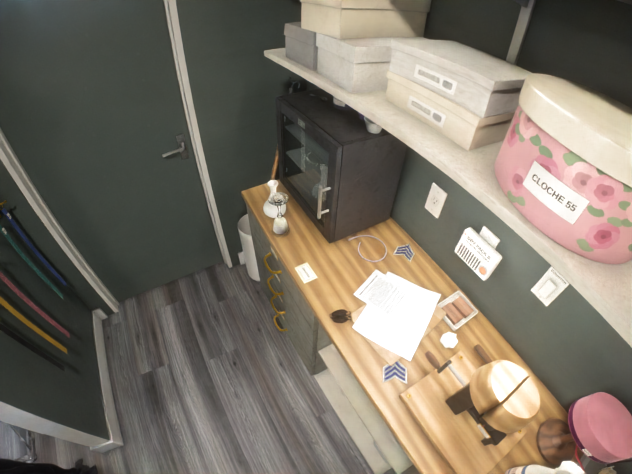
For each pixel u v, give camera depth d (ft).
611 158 0.887
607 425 1.639
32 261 4.036
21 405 2.532
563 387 2.419
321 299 3.433
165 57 3.839
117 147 4.348
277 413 5.115
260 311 6.582
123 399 5.014
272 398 5.307
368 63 2.188
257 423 4.969
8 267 3.298
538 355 2.661
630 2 1.004
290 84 4.948
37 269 3.864
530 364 2.786
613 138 0.872
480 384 1.958
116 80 3.672
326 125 3.220
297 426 4.963
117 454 4.284
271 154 5.781
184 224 6.125
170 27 3.506
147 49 3.621
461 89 1.648
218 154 5.199
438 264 3.781
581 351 2.172
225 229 6.469
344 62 2.256
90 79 3.449
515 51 1.877
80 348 4.676
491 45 2.063
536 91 1.142
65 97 3.395
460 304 3.306
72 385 3.860
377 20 2.245
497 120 1.705
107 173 4.526
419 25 2.480
